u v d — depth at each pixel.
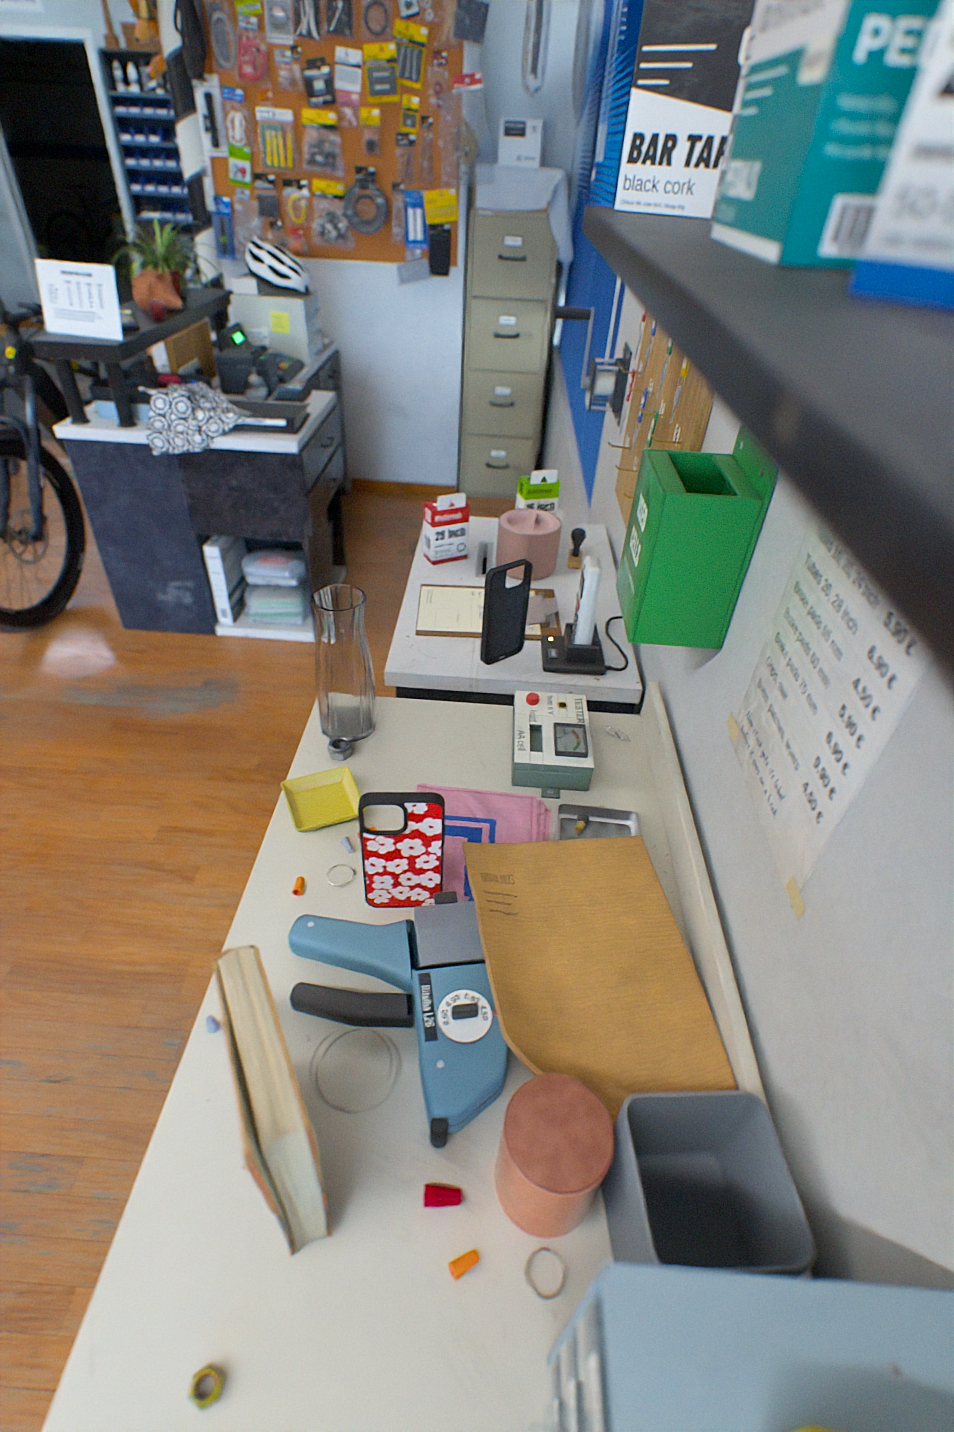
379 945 0.668
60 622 2.772
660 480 0.684
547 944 0.688
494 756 0.939
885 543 0.108
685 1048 0.615
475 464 3.851
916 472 0.103
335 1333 0.477
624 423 1.475
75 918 1.738
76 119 8.979
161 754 2.210
